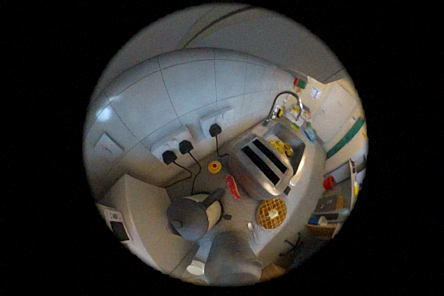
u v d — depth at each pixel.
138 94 0.096
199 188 0.363
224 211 0.298
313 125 1.632
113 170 0.103
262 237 0.198
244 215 0.282
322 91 0.873
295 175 0.375
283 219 0.230
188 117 0.243
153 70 0.086
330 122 1.040
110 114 0.056
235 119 0.421
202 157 0.459
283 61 0.149
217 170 0.410
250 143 0.293
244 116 0.457
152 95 0.125
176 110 0.199
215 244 0.147
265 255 0.372
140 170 0.208
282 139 0.745
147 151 0.200
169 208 0.136
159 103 0.151
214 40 0.073
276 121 0.691
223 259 0.067
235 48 0.129
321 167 1.171
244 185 0.316
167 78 0.123
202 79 0.182
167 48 0.057
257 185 0.219
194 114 0.251
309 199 0.826
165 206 0.231
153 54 0.053
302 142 0.556
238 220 0.269
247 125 0.561
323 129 1.344
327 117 1.082
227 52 0.147
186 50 0.095
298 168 0.400
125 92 0.067
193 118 0.259
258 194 0.240
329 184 0.702
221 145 0.510
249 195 0.341
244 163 0.247
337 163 0.684
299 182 0.346
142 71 0.069
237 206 0.311
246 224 0.253
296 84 0.649
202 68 0.156
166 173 0.331
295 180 0.356
